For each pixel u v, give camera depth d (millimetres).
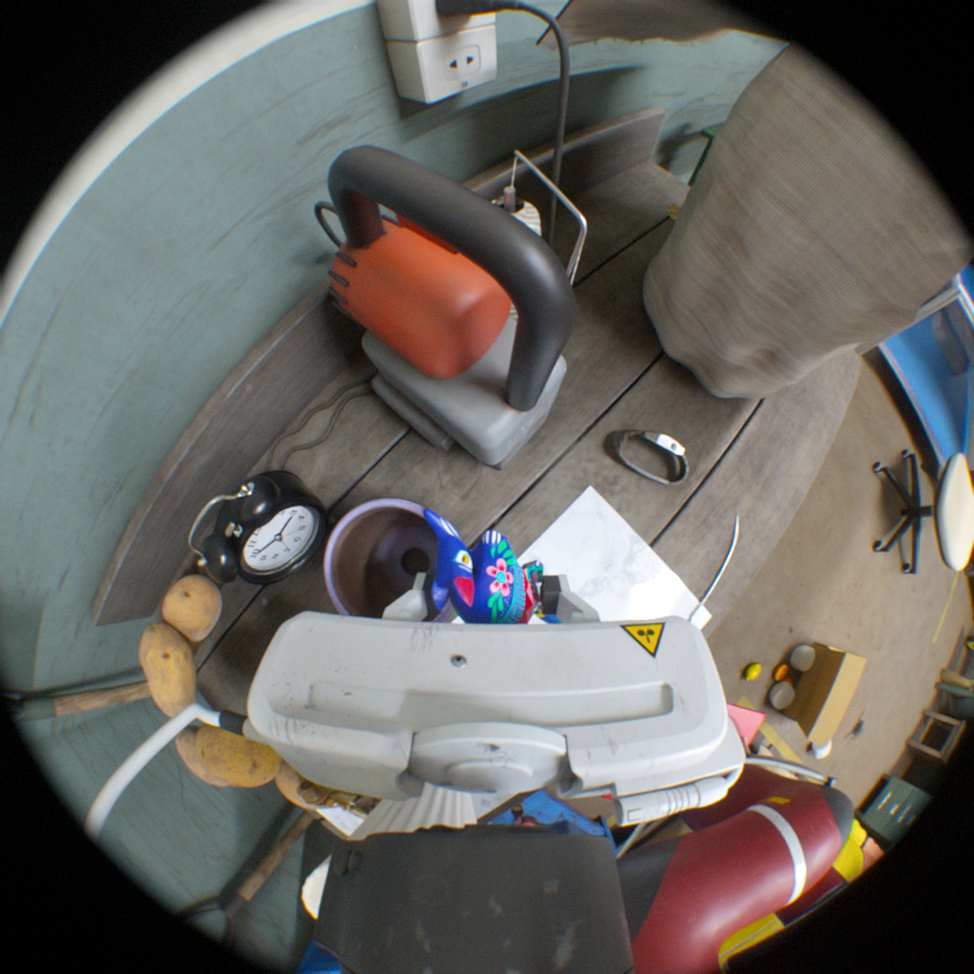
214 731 193
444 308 189
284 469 397
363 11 82
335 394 406
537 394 229
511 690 125
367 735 95
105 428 194
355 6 74
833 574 1166
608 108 312
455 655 140
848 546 1177
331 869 72
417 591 187
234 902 247
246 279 232
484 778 106
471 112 230
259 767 191
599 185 443
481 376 263
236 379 286
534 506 386
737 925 93
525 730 99
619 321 410
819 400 394
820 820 139
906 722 994
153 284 160
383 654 138
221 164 132
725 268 229
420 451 395
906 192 57
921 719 975
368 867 57
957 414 1003
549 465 392
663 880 158
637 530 380
